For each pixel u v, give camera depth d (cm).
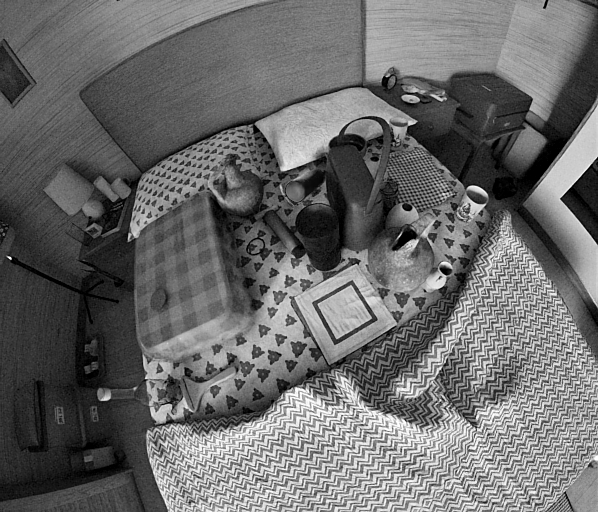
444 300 56.7
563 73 85.1
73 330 107.6
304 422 44.8
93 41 44.6
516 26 94.9
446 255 63.8
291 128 85.4
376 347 53.1
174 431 44.0
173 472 37.3
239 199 65.1
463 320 48.2
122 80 59.6
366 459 39.1
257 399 49.5
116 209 89.4
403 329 54.4
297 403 45.6
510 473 30.3
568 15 57.2
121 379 100.4
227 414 47.6
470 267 55.5
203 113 90.8
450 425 37.4
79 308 120.4
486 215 69.2
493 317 51.6
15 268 72.4
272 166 92.1
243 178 66.7
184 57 66.1
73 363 95.6
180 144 97.0
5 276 63.4
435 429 37.3
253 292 64.7
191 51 65.7
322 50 87.4
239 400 49.5
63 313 103.9
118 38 50.1
